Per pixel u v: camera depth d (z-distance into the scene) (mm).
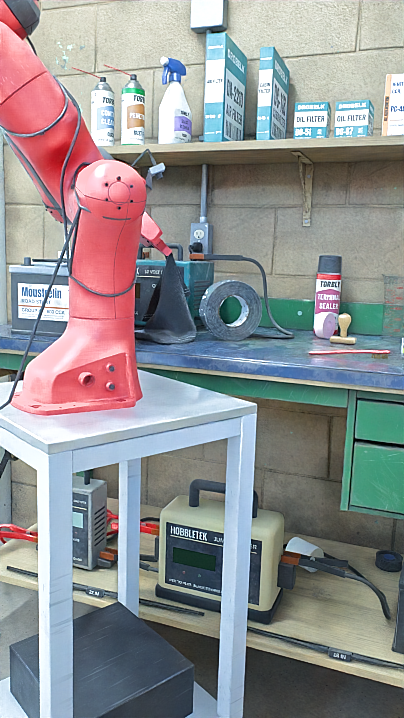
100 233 911
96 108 1740
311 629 1382
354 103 1476
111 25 1860
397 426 1163
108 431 837
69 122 907
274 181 1752
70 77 1937
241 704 1113
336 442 1797
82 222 913
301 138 1521
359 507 1219
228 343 1441
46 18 1934
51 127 887
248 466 1031
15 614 1776
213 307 1455
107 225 896
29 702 1087
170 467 2009
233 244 1822
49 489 788
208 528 1409
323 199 1710
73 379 942
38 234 2061
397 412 1159
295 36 1675
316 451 1823
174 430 915
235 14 1723
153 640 1171
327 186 1701
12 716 1102
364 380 1145
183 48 1791
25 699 1101
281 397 1238
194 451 1969
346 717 1419
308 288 1761
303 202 1724
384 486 1188
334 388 1197
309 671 1572
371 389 1147
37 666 1088
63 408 919
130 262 974
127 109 1706
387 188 1646
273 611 1409
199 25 1722
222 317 1844
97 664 1098
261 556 1371
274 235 1777
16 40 875
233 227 1815
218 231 1833
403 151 1489
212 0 1699
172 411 956
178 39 1792
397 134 1486
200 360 1258
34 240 2070
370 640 1349
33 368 957
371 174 1656
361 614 1447
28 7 924
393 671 1250
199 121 1805
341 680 1543
